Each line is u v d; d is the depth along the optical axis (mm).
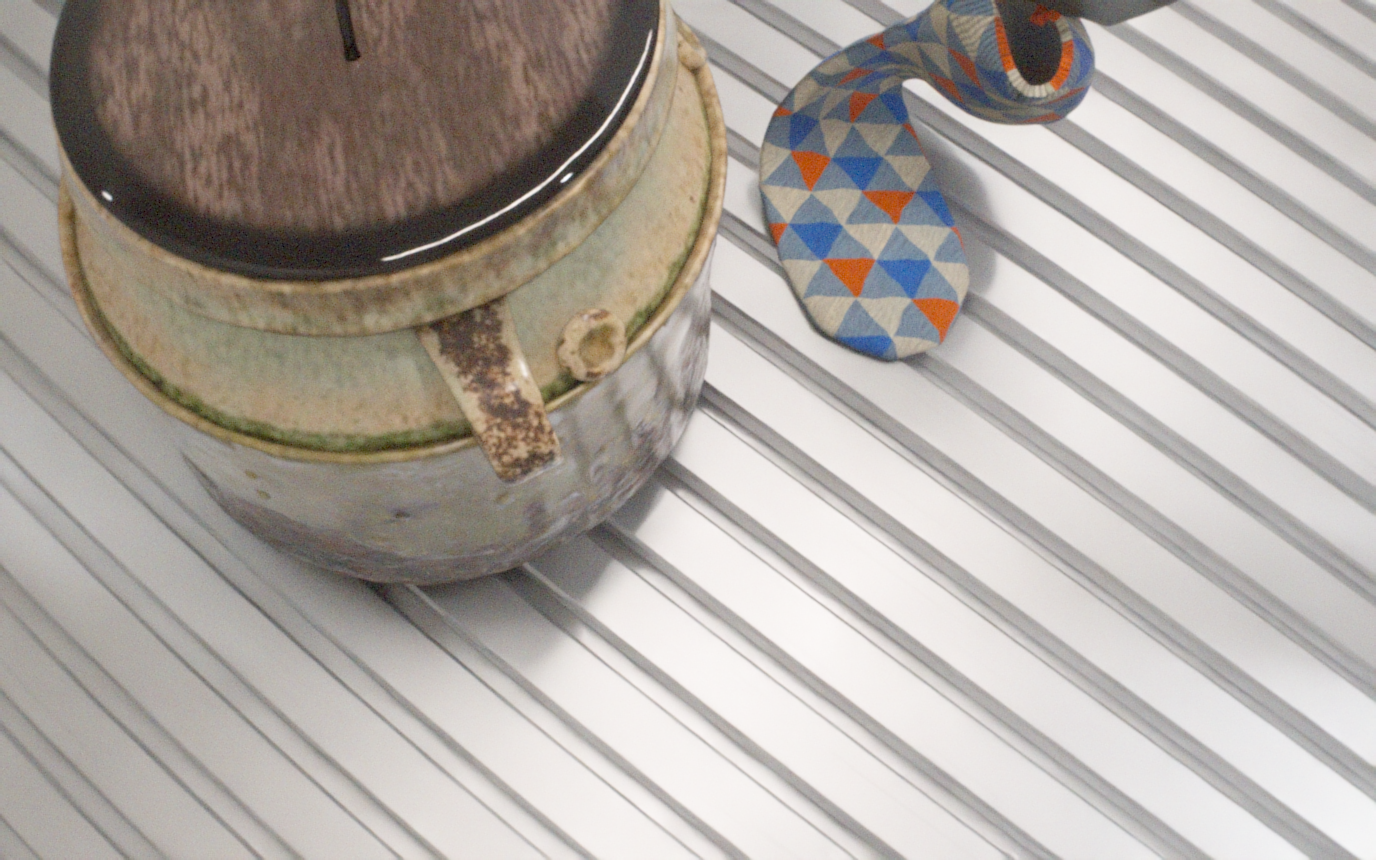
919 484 541
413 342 389
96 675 514
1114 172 615
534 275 374
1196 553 539
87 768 488
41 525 525
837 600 534
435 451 401
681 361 477
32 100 606
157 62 373
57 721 494
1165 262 584
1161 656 515
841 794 493
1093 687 522
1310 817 491
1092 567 531
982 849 486
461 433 405
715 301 575
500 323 387
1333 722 505
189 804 484
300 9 381
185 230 352
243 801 486
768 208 580
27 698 497
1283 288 580
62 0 632
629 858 482
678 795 492
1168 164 603
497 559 484
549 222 366
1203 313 574
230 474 440
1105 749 501
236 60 373
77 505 529
